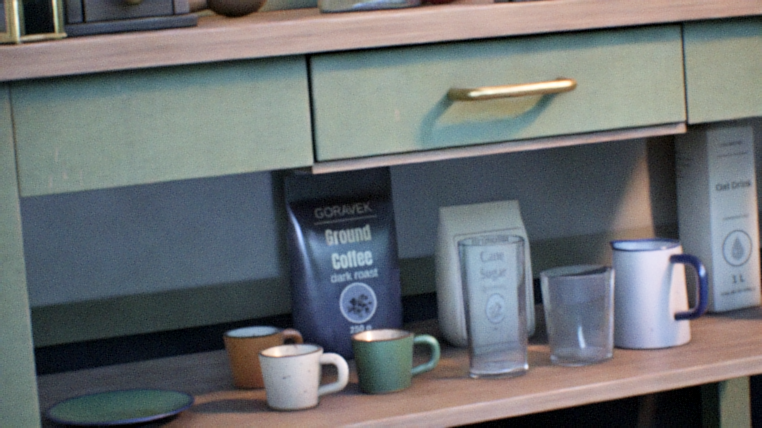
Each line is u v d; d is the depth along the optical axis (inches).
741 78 77.24
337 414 74.10
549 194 96.30
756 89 77.56
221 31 67.84
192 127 68.74
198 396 78.89
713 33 76.56
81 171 67.34
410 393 76.82
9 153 66.12
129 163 67.98
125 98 67.71
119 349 88.74
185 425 73.97
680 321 82.10
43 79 66.54
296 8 87.76
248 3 80.52
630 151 97.83
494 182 95.01
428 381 78.76
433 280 94.37
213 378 82.19
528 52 73.39
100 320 88.17
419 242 93.99
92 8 70.40
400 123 71.64
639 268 81.59
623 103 75.14
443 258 85.25
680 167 89.38
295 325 84.07
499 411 74.64
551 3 72.65
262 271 90.78
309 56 70.22
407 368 77.22
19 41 66.39
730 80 77.05
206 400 78.05
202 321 89.76
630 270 81.78
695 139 88.09
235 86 69.21
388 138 71.52
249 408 76.12
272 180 90.48
